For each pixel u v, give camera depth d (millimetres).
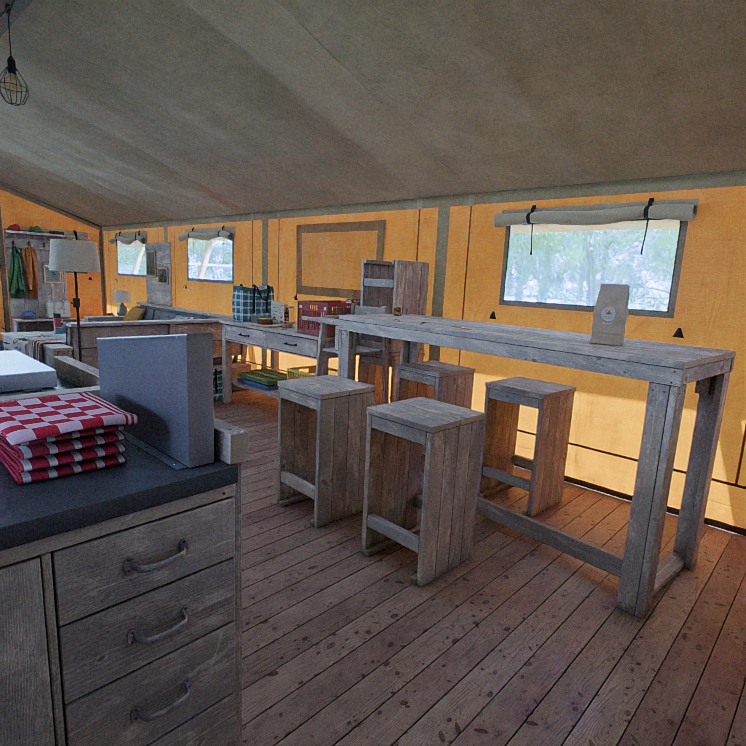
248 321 5102
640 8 1956
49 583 879
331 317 4045
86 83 3808
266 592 2200
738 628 2108
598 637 2014
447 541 2379
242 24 2688
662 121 2525
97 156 5279
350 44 2602
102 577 944
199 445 1089
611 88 2392
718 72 2157
